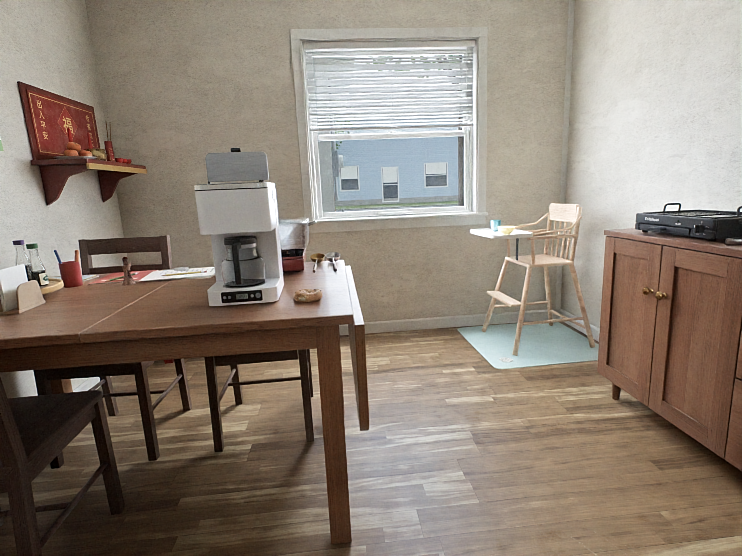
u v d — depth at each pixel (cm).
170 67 287.8
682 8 215.1
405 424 205.7
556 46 309.8
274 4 286.7
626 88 258.0
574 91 311.7
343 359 287.1
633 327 195.1
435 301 338.1
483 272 337.4
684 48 215.2
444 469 172.1
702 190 209.6
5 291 135.0
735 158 191.8
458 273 335.5
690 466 168.1
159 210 304.6
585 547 133.2
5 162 199.4
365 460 179.9
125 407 234.6
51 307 141.9
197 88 291.9
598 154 288.4
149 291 159.5
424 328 340.3
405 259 329.2
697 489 155.8
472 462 175.7
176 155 298.7
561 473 166.9
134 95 288.9
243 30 287.8
